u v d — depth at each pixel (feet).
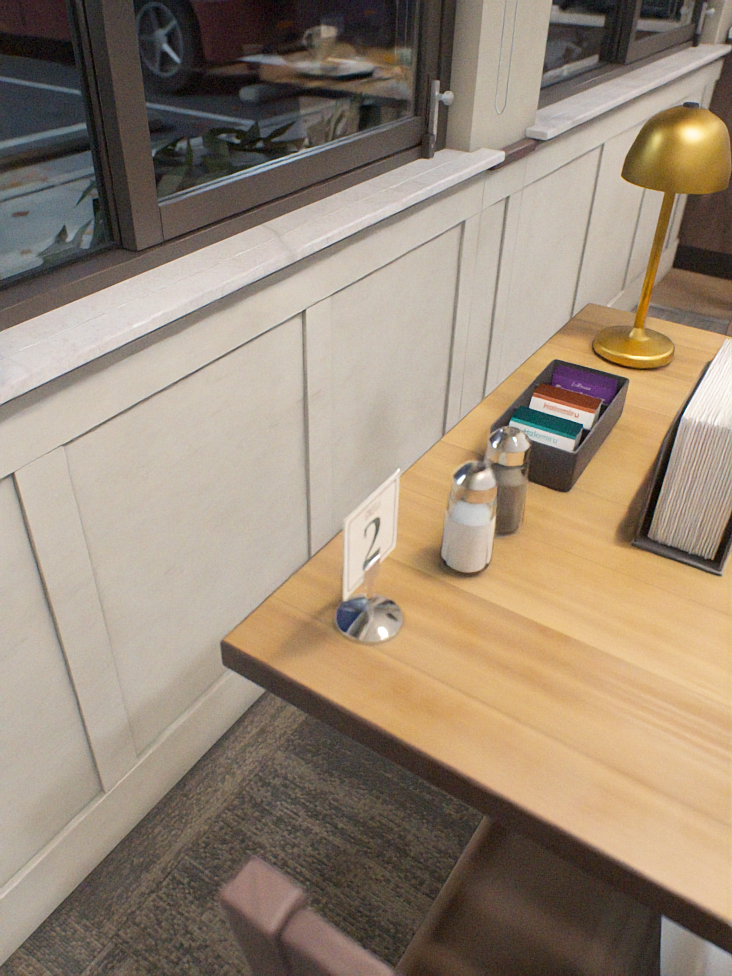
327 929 1.060
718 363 2.257
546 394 2.629
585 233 7.265
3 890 3.485
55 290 2.903
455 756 1.682
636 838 1.540
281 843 4.113
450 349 5.602
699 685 1.847
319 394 4.284
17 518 2.880
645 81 6.984
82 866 3.891
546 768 1.662
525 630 1.977
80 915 3.805
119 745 3.829
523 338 6.810
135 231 3.147
